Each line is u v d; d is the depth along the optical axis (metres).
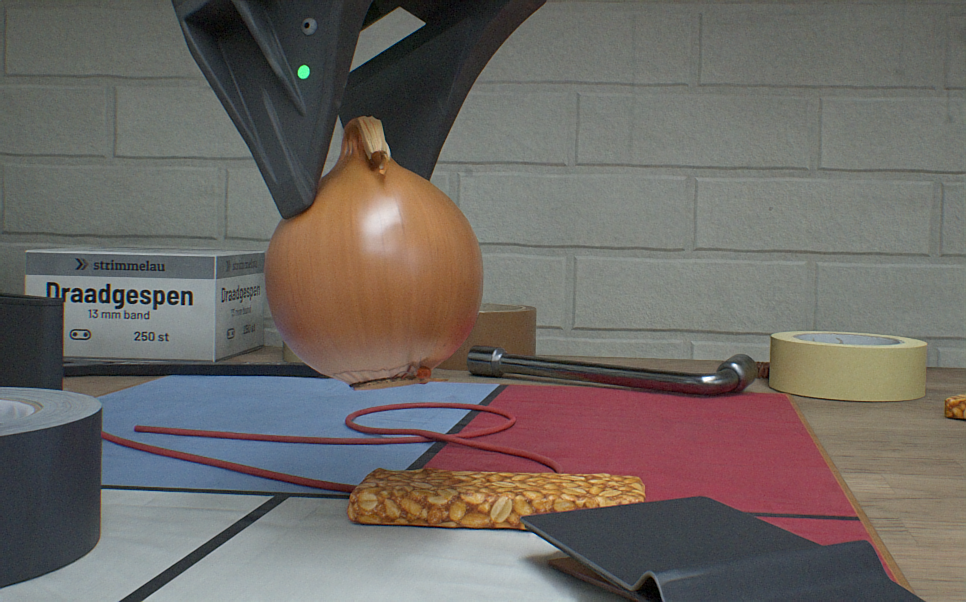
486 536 0.436
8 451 0.365
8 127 1.061
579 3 1.018
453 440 0.602
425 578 0.384
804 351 0.806
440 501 0.442
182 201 1.049
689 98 1.012
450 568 0.396
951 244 0.997
